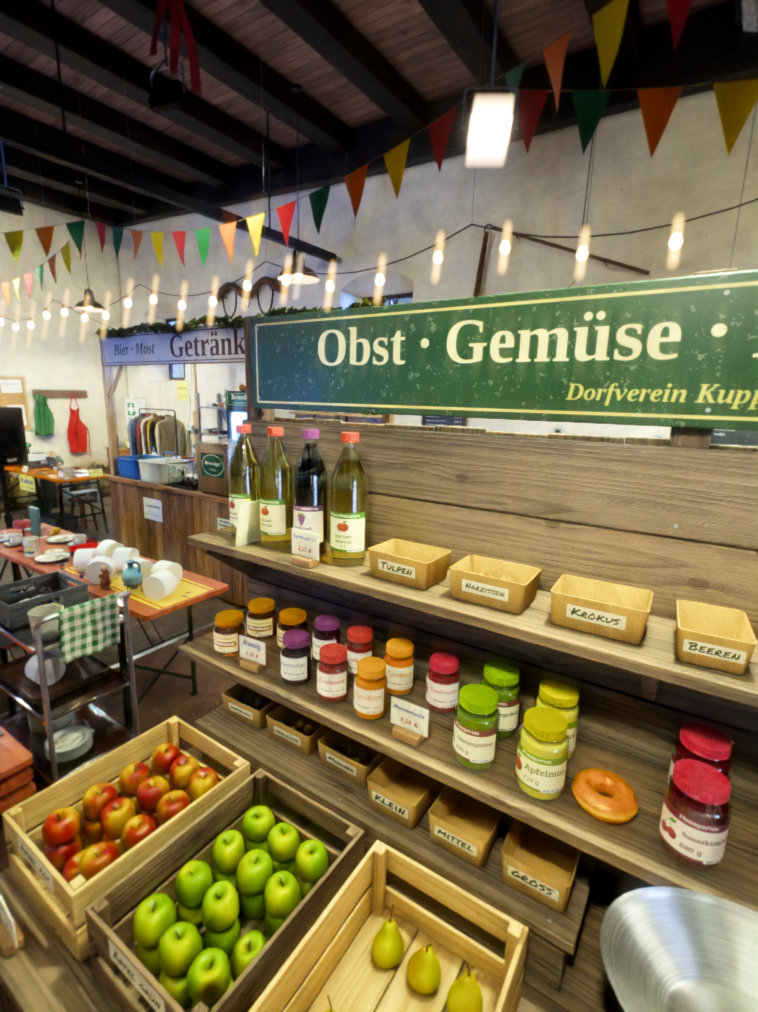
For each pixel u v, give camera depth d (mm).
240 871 946
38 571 2931
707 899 684
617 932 649
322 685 1113
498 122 2096
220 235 6865
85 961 896
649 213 4111
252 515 1265
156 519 4758
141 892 924
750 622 828
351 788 1144
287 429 1339
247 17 3792
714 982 640
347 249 5760
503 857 913
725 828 718
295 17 3501
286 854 1001
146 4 3432
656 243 4112
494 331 983
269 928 913
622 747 979
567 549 977
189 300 7434
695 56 3681
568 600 832
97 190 6744
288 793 1110
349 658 1206
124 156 6087
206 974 770
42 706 2188
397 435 1150
